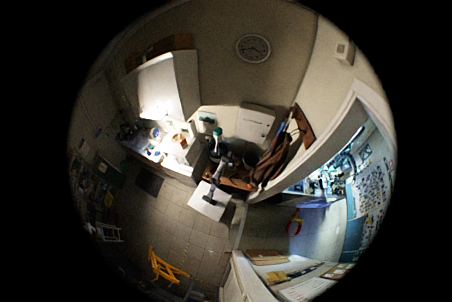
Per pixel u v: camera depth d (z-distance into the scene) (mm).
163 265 705
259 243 1309
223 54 498
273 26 202
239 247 1262
